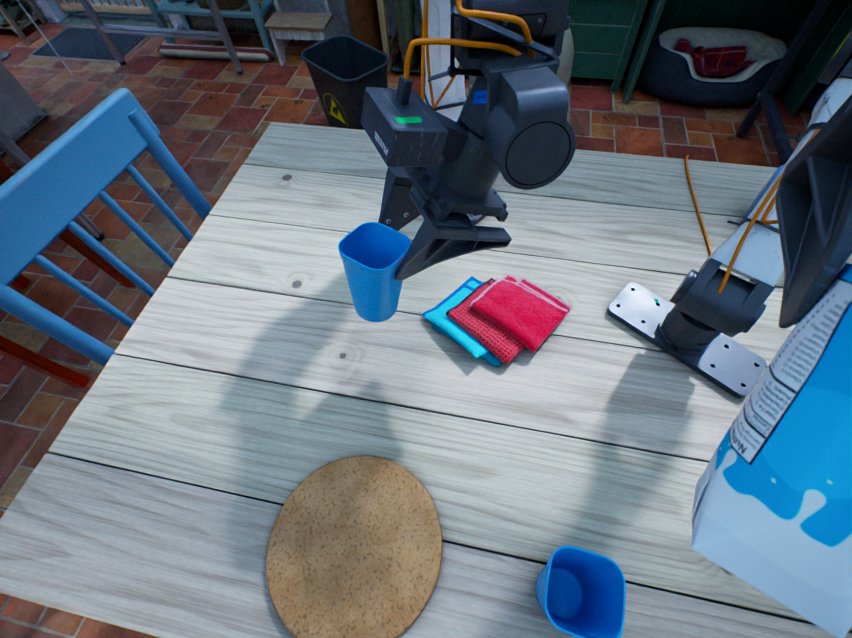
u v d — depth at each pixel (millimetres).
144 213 1884
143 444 538
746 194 741
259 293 662
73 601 449
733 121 2093
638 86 2285
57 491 511
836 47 1836
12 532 488
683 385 555
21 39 2857
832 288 181
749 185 753
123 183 2004
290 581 441
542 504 483
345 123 1950
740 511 179
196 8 2505
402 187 436
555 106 283
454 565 454
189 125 2240
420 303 640
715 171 776
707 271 465
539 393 556
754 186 751
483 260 681
